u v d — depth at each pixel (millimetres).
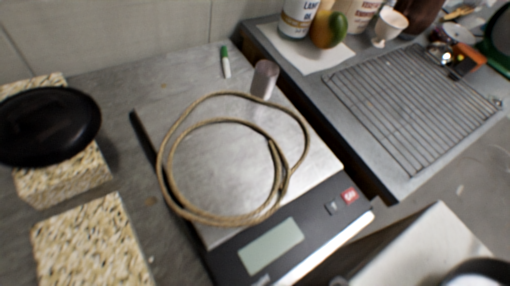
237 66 710
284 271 420
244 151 503
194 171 460
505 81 862
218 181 460
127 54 635
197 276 428
